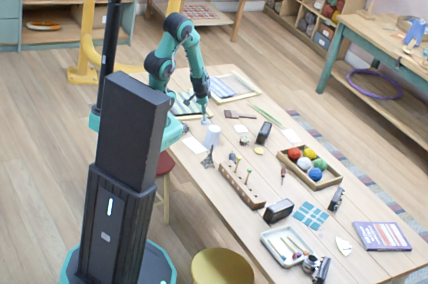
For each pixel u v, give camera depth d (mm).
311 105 5079
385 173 4431
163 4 5736
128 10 5153
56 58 4793
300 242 2458
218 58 5449
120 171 2257
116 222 2368
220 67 3663
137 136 2128
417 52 4579
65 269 2694
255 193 2607
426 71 4239
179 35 2087
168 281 2768
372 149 4686
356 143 4708
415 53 4552
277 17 6510
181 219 3513
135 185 2241
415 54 4534
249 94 3419
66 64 4746
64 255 3085
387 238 2588
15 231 3148
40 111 4122
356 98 5384
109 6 2027
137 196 2234
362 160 4513
